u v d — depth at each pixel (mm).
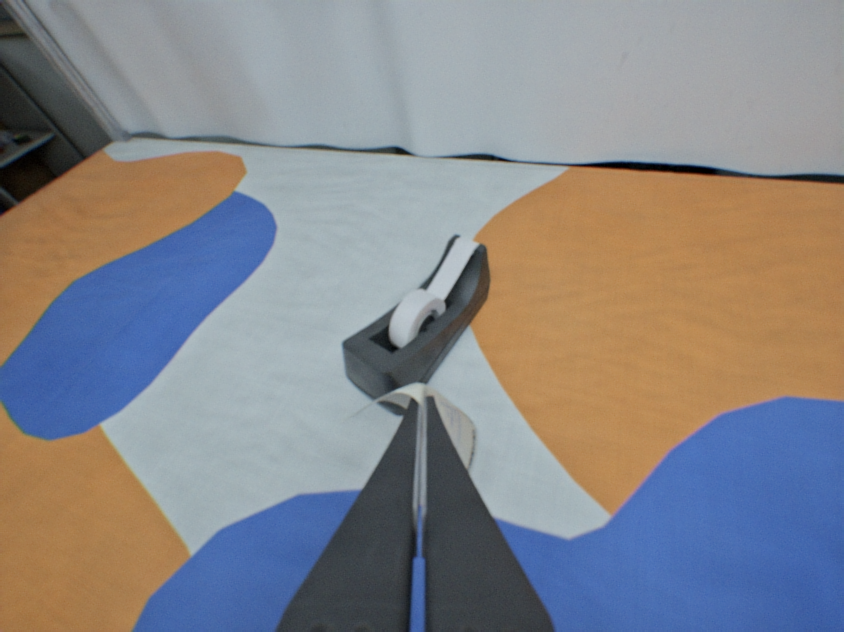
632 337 332
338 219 497
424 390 181
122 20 575
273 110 597
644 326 337
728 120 419
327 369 355
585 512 255
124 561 276
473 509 98
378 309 392
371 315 388
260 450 314
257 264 463
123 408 359
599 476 268
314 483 292
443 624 68
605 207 440
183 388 364
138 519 293
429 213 478
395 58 476
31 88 1898
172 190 606
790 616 211
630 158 487
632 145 474
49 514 306
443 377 333
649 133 458
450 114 511
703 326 329
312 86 558
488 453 288
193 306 433
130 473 318
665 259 380
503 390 318
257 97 586
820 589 216
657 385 302
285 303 416
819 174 566
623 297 359
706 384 297
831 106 372
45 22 630
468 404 314
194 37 551
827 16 330
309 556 262
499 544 86
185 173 636
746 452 264
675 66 401
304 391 344
